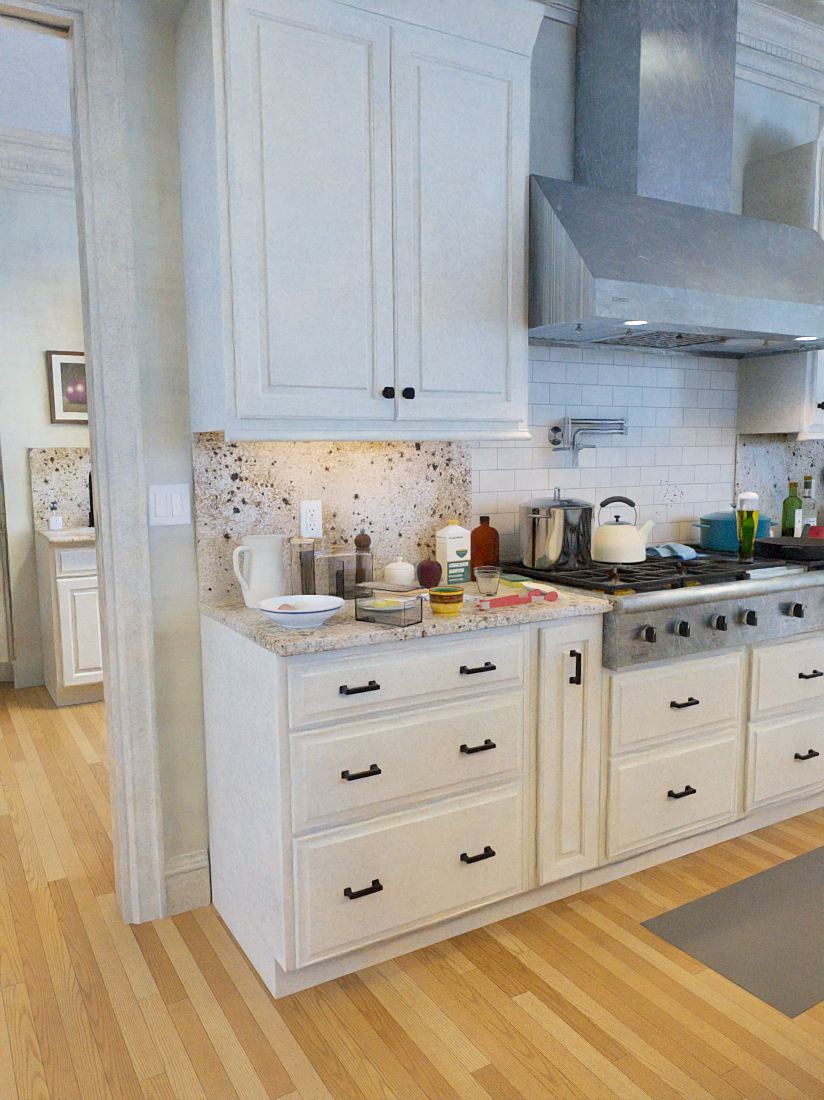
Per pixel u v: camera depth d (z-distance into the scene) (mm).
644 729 2500
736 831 2922
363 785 2030
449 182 2304
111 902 2538
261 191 2053
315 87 2086
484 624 2140
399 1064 1857
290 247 2097
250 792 2132
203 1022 2000
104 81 2143
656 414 3240
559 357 2974
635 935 2341
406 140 2224
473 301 2383
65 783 3457
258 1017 2016
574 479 3068
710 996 2078
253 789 2109
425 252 2290
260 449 2446
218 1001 2076
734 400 3452
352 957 2180
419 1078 1815
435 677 2102
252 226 2042
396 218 2234
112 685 2326
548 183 2461
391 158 2219
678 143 2752
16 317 4662
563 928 2378
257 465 2446
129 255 2207
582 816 2417
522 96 2392
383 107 2181
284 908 1981
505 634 2207
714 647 2560
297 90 2064
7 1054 1900
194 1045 1923
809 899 2501
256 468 2446
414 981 2147
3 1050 1912
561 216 2382
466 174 2328
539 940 2321
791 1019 1991
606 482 3147
